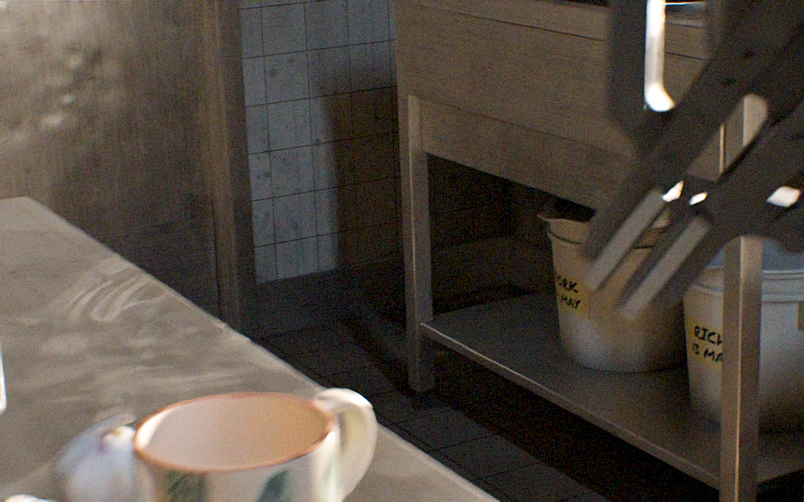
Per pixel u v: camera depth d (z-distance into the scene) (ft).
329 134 11.436
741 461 7.395
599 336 8.940
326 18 11.221
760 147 1.459
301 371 10.815
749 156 1.481
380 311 11.962
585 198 8.235
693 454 7.847
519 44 8.344
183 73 11.007
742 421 7.341
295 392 2.996
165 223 11.184
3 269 3.857
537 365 9.123
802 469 7.649
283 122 11.236
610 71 1.487
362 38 11.395
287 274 11.521
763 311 7.867
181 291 11.360
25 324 3.446
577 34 7.854
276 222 11.384
